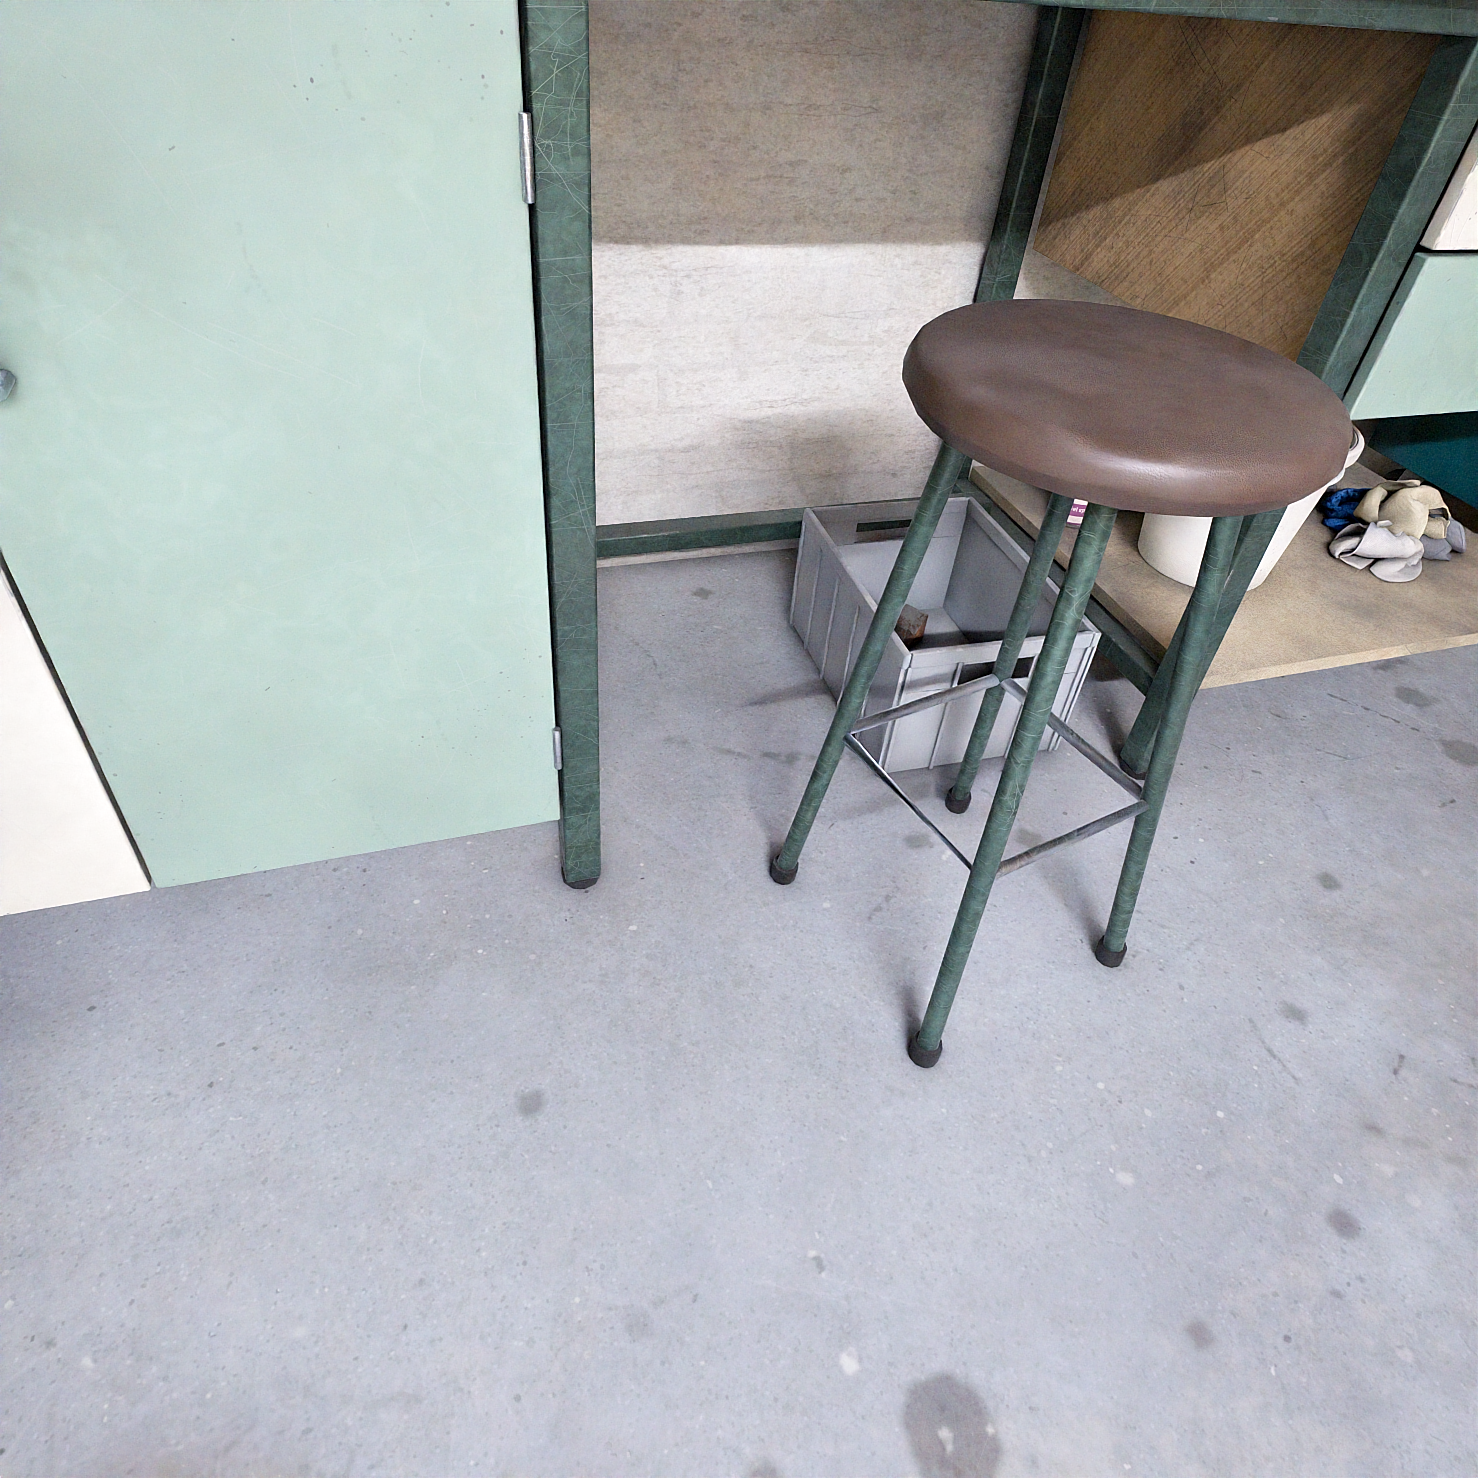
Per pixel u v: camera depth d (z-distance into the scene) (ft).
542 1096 3.033
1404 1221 2.953
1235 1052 3.350
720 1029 3.259
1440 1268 2.856
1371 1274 2.828
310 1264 2.626
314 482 2.356
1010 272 4.760
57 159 1.826
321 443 2.303
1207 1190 2.977
